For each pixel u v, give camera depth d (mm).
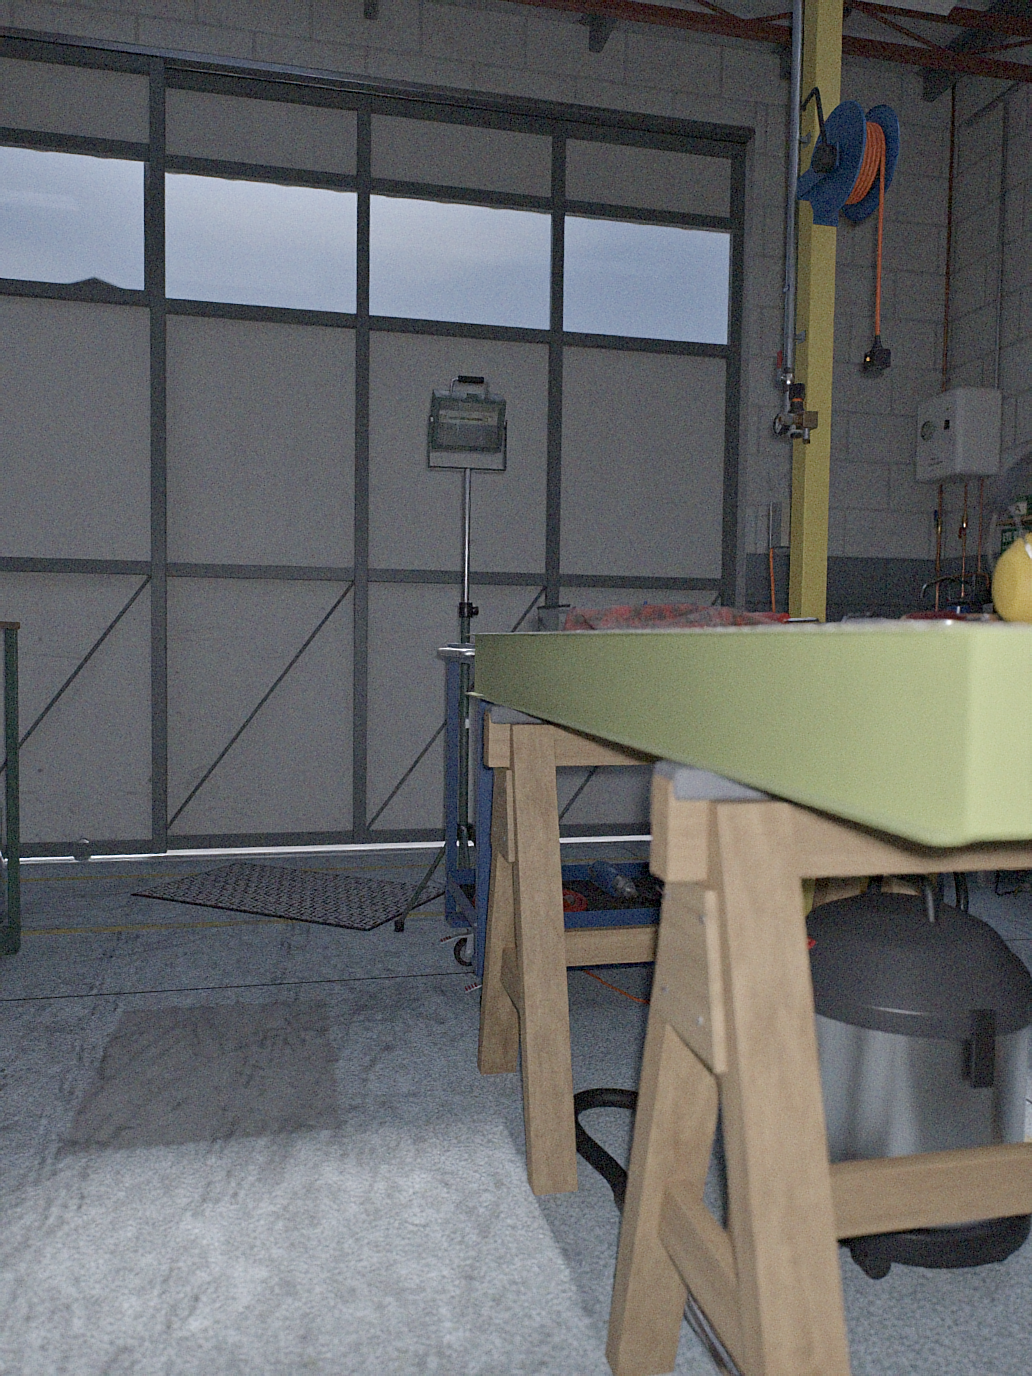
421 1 3682
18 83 3450
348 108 3734
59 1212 1425
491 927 1796
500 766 1655
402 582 3866
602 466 4036
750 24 3362
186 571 3672
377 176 3788
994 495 3929
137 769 3646
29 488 3521
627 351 4035
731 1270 886
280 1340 1172
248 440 3734
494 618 3970
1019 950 2720
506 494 3956
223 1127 1679
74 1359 1137
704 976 854
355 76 3646
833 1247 793
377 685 3883
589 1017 2193
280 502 3770
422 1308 1231
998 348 3889
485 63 3744
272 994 2308
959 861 932
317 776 3850
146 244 3586
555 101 3810
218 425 3708
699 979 865
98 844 3592
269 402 3743
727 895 837
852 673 666
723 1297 892
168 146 3623
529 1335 1186
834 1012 1292
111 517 3584
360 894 3183
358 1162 1573
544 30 3785
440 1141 1642
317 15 3604
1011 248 3840
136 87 3532
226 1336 1177
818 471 2163
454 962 2555
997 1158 970
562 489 4005
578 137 3926
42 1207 1437
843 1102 1294
